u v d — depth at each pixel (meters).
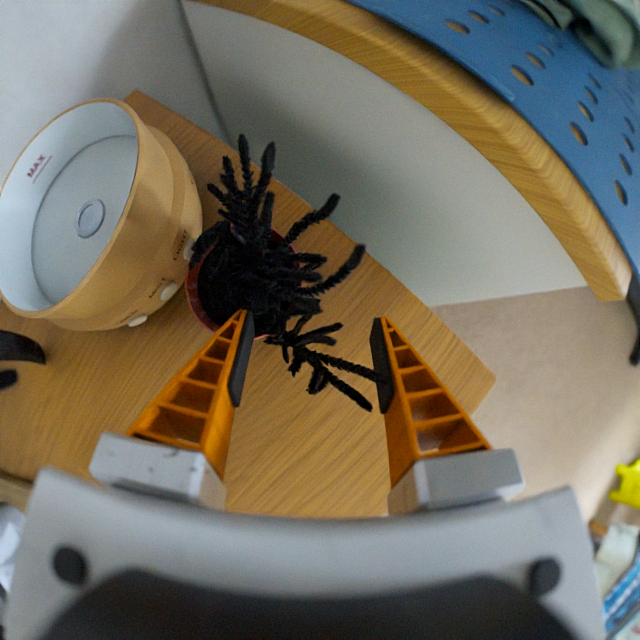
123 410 0.172
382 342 0.093
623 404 1.078
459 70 0.107
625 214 0.111
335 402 0.182
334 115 0.200
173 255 0.133
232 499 0.177
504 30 0.108
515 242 0.180
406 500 0.057
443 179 0.185
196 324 0.177
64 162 0.120
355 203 0.320
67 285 0.124
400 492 0.061
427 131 0.155
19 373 0.164
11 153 0.127
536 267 0.180
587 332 1.048
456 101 0.112
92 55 0.128
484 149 0.127
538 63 0.113
